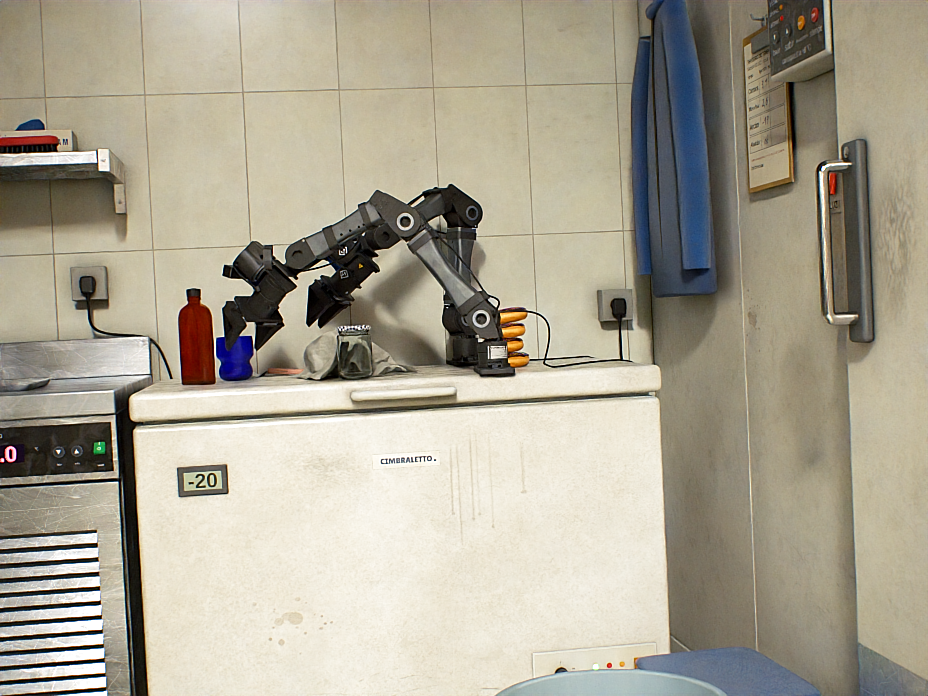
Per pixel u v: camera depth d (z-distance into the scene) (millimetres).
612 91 3427
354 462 2606
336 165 3327
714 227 2923
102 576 2539
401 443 2619
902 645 1939
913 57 1813
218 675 2575
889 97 1891
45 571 2516
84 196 3238
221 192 3286
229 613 2576
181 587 2561
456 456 2636
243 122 3291
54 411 2509
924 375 1831
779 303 2564
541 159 3404
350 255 2979
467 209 3149
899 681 1951
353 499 2607
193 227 3278
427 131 3359
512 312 2869
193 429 2560
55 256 3230
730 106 2779
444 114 3365
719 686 2397
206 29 3274
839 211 2165
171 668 2561
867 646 2059
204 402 2556
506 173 3391
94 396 2519
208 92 3277
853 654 2302
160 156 3263
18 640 2516
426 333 3368
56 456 2519
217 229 3286
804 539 2499
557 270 3415
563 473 2669
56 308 3234
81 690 2535
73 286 3185
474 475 2642
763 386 2674
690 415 3169
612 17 3425
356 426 2606
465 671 2646
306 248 2751
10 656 2514
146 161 3258
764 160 2572
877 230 1952
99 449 2524
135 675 2619
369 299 3345
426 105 3357
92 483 2534
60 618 2527
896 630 1956
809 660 2503
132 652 2601
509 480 2653
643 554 2696
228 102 3285
